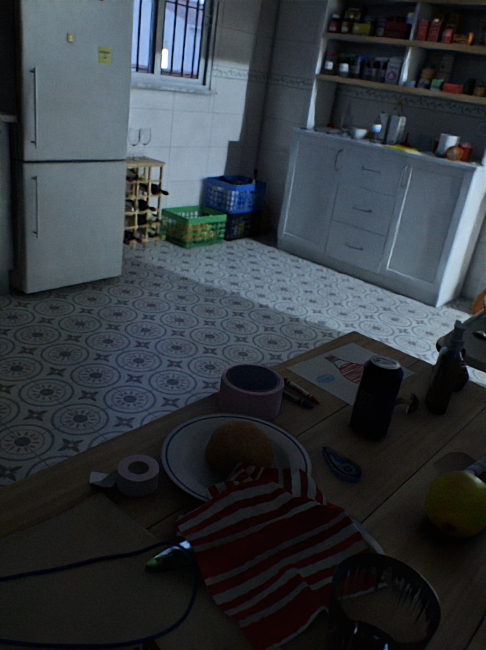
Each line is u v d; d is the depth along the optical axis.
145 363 2.504
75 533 0.614
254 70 4.452
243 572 0.595
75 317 2.829
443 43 3.378
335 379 1.016
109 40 2.727
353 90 4.141
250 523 0.635
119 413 2.132
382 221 3.771
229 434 0.727
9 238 2.810
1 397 2.122
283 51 4.450
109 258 3.217
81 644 0.498
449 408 0.979
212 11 3.993
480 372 2.892
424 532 0.692
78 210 2.948
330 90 4.173
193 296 3.296
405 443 0.862
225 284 3.550
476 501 0.659
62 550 0.592
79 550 0.595
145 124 3.869
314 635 0.543
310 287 3.717
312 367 1.047
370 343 1.182
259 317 3.147
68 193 2.867
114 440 0.772
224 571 0.586
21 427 1.976
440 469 0.814
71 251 3.009
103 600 0.545
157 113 3.910
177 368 2.503
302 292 3.609
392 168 3.641
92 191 2.969
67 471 0.703
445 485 0.678
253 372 0.919
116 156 3.000
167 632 0.521
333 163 3.922
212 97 4.230
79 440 1.954
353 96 4.152
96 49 2.695
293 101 4.494
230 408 0.857
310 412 0.905
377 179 3.726
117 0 2.683
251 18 4.229
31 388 2.203
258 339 2.887
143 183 3.897
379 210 3.768
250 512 0.642
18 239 2.829
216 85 4.215
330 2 3.813
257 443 0.720
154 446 0.772
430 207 3.545
